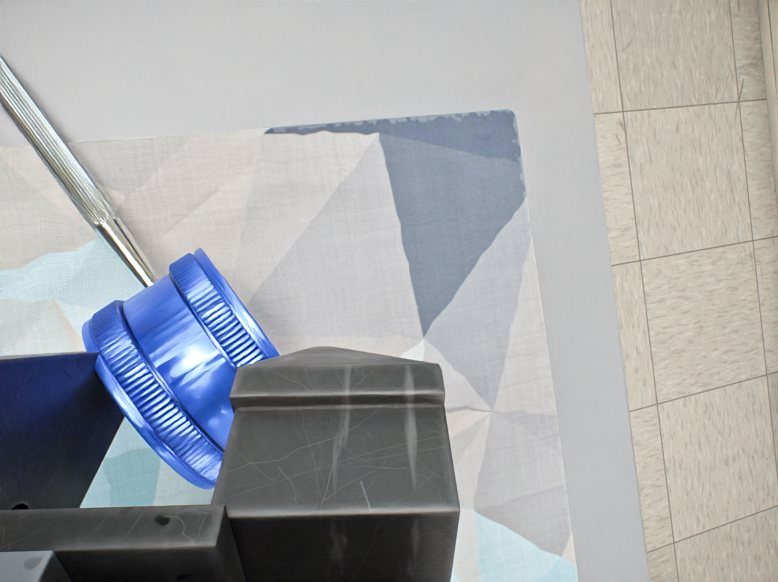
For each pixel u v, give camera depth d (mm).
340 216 204
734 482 1230
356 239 206
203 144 189
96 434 133
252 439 61
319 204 201
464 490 221
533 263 228
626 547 246
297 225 199
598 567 242
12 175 173
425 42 213
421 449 60
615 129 1116
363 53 206
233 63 192
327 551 57
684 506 1190
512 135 224
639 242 1140
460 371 219
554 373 233
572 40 232
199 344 136
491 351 223
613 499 243
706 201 1188
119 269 182
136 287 184
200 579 50
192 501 191
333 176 203
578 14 232
